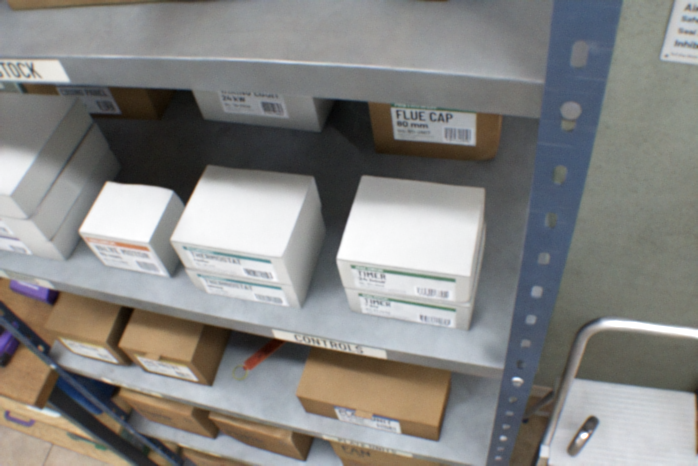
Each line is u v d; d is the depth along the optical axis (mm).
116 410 1507
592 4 301
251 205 716
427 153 862
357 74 391
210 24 436
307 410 1082
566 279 1440
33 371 1298
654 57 902
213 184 744
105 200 797
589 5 302
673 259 1274
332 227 821
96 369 1202
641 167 1093
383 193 699
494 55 374
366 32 404
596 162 1117
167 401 1388
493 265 754
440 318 699
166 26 444
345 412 1030
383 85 393
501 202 807
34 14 493
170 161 937
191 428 1470
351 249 661
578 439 1164
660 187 1118
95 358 1202
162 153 951
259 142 933
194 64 420
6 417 2015
